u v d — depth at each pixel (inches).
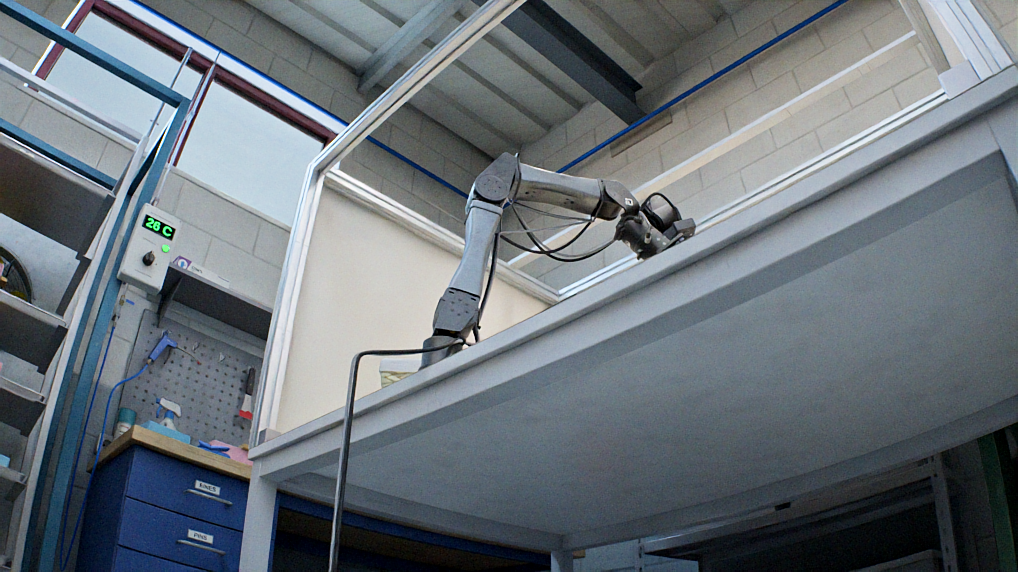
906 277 29.66
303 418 60.43
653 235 50.85
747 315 32.62
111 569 54.77
